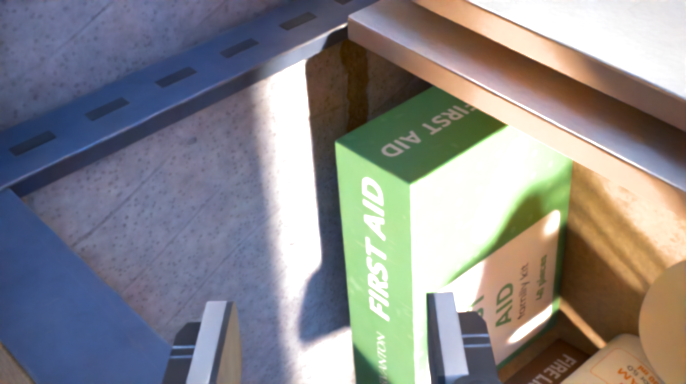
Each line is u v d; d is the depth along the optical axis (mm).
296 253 632
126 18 456
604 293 631
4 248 375
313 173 605
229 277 597
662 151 265
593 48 258
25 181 452
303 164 594
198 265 573
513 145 542
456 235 543
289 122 567
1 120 436
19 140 426
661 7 274
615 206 587
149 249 539
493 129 527
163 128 494
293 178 594
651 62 252
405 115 545
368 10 332
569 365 665
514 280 612
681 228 555
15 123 442
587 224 614
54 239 378
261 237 600
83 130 430
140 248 534
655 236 574
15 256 371
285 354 679
